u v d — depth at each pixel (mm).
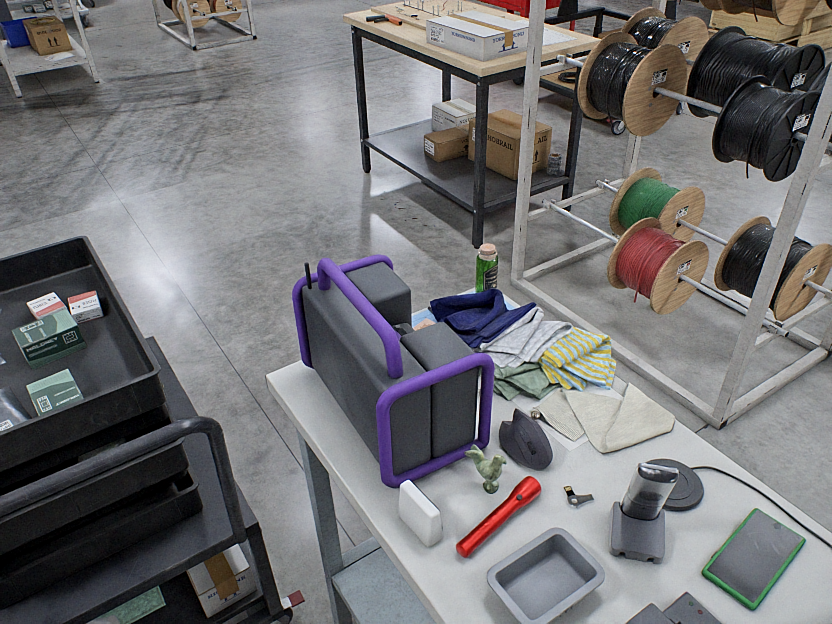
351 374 1037
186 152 4386
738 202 3646
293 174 4074
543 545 920
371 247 3363
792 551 926
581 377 1202
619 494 1024
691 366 2589
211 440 1143
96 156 4370
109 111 5047
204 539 1419
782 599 883
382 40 3381
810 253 2294
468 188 3376
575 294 2993
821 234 3355
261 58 6064
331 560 1575
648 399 1182
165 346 2769
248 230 3533
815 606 874
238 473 2221
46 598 1319
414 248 3344
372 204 3734
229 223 3599
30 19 5705
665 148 4246
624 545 930
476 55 2831
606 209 3620
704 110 2392
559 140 4391
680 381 2524
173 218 3660
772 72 2127
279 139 4524
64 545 1411
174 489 1522
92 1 7864
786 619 861
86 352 1389
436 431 1032
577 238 3383
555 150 4264
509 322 1260
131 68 5917
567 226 3483
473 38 2807
